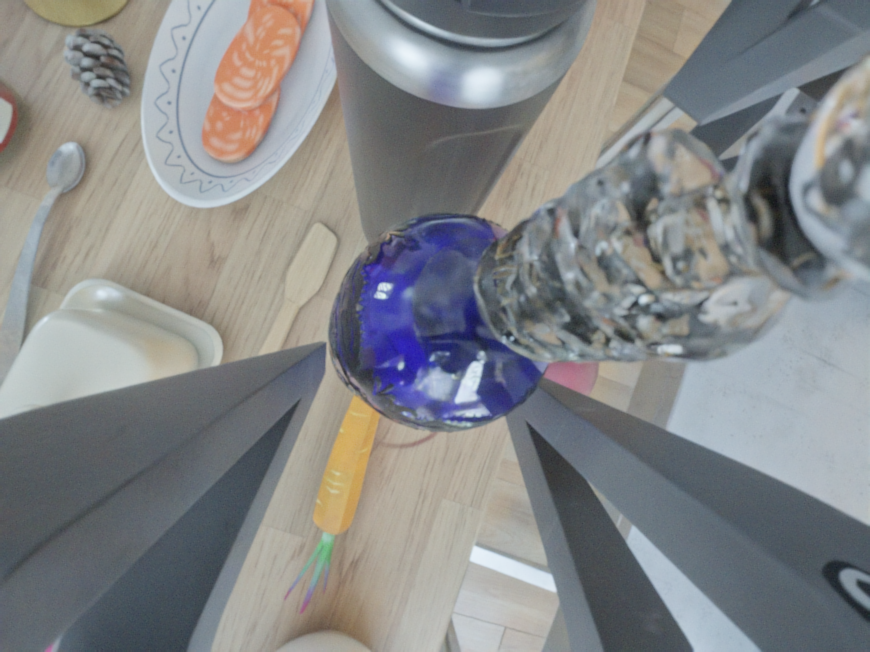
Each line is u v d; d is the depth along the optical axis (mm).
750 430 284
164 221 279
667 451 56
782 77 60
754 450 284
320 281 286
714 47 65
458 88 96
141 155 280
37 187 269
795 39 59
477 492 293
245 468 68
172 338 255
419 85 97
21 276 253
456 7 78
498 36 85
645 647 57
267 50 278
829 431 294
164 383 53
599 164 699
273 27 280
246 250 285
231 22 289
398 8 87
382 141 129
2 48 273
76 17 277
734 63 64
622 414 70
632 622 59
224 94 272
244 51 276
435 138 116
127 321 246
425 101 101
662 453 55
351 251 295
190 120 275
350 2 90
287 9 286
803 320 298
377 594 278
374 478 284
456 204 174
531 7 75
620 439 58
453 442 293
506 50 91
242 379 60
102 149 277
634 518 52
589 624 60
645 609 61
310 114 273
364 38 93
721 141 99
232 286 281
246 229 286
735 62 64
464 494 291
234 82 273
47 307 264
